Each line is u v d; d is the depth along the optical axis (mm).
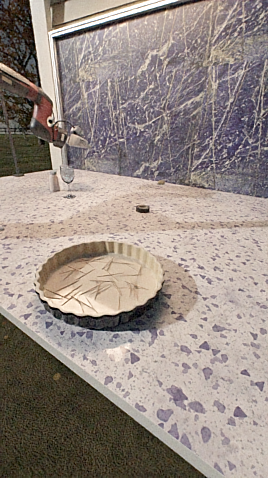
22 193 1140
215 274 527
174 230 758
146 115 1369
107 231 734
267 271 545
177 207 994
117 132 1530
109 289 455
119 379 297
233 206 1037
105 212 904
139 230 749
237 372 310
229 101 1105
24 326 382
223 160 1229
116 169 1661
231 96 1093
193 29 1071
